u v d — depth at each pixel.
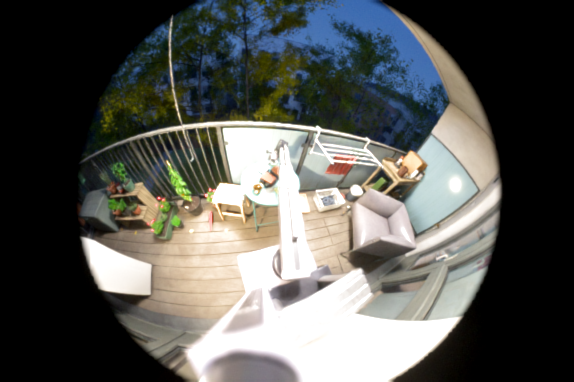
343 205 2.057
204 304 0.840
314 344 0.345
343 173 1.317
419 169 1.782
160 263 0.911
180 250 1.094
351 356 0.192
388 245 0.981
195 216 1.397
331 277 0.419
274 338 0.053
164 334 0.355
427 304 0.311
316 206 1.922
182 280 0.909
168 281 0.836
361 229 1.301
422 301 0.371
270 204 0.961
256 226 1.448
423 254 1.210
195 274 1.001
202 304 0.833
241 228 1.463
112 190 0.638
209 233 1.322
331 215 1.873
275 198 1.006
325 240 1.593
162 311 0.592
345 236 1.687
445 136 1.180
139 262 0.651
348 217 1.917
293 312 0.229
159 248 1.004
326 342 0.337
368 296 0.269
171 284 0.831
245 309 0.141
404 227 1.143
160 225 1.011
